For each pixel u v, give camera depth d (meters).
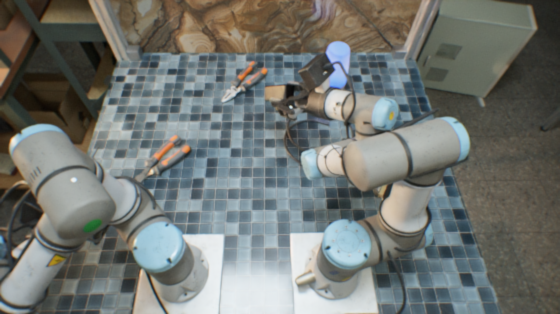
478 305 0.794
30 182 0.470
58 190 0.449
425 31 1.130
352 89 0.676
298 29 1.160
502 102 2.272
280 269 0.829
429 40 2.020
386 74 1.190
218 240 0.855
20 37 1.254
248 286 0.807
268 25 1.144
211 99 1.116
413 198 0.585
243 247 0.856
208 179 0.958
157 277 0.664
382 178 0.494
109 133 1.036
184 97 1.118
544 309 1.595
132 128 1.048
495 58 2.018
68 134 1.741
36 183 0.462
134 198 0.663
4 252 0.556
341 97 0.729
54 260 0.476
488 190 1.920
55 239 0.455
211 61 1.210
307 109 0.786
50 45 1.267
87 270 0.821
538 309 1.595
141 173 0.950
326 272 0.705
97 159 0.987
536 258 1.721
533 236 1.782
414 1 1.084
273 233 0.877
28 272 0.474
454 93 2.309
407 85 1.163
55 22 1.241
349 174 0.526
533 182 1.952
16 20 1.305
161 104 1.101
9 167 1.722
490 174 1.976
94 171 0.554
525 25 1.842
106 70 1.647
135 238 0.661
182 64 1.200
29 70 2.358
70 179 0.460
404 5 1.094
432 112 0.593
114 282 0.808
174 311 0.767
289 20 1.130
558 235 1.787
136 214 0.671
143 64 1.196
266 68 1.157
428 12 1.072
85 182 0.465
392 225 0.646
